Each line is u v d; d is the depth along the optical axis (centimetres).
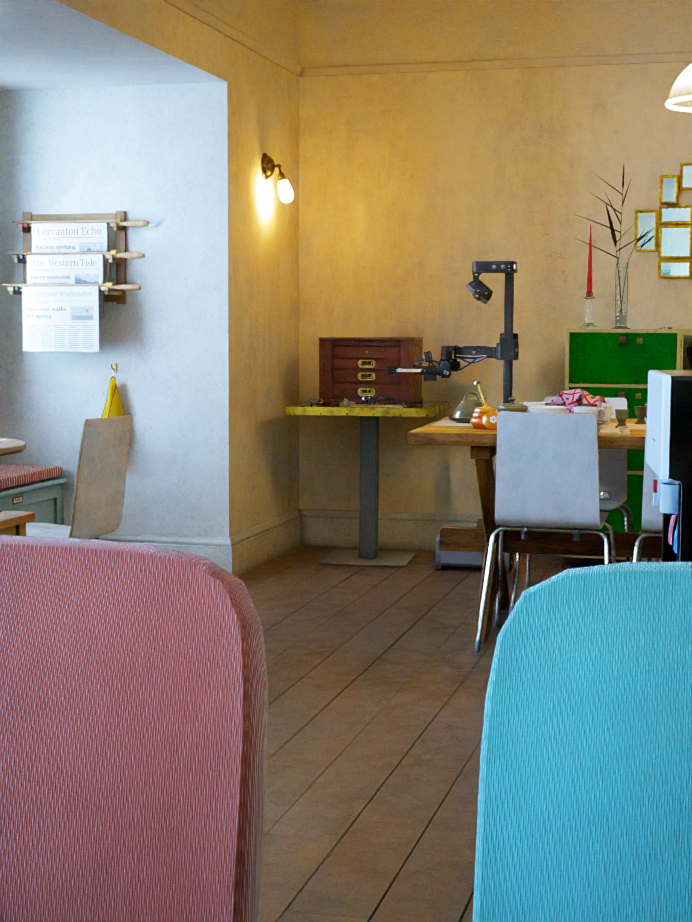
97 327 649.1
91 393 669.5
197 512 661.9
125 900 118.4
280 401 728.2
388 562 700.7
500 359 674.8
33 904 118.9
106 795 119.3
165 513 665.7
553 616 116.1
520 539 560.8
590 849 111.6
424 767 381.9
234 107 650.9
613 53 704.4
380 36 731.5
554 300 721.7
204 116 644.7
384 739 407.4
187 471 661.3
